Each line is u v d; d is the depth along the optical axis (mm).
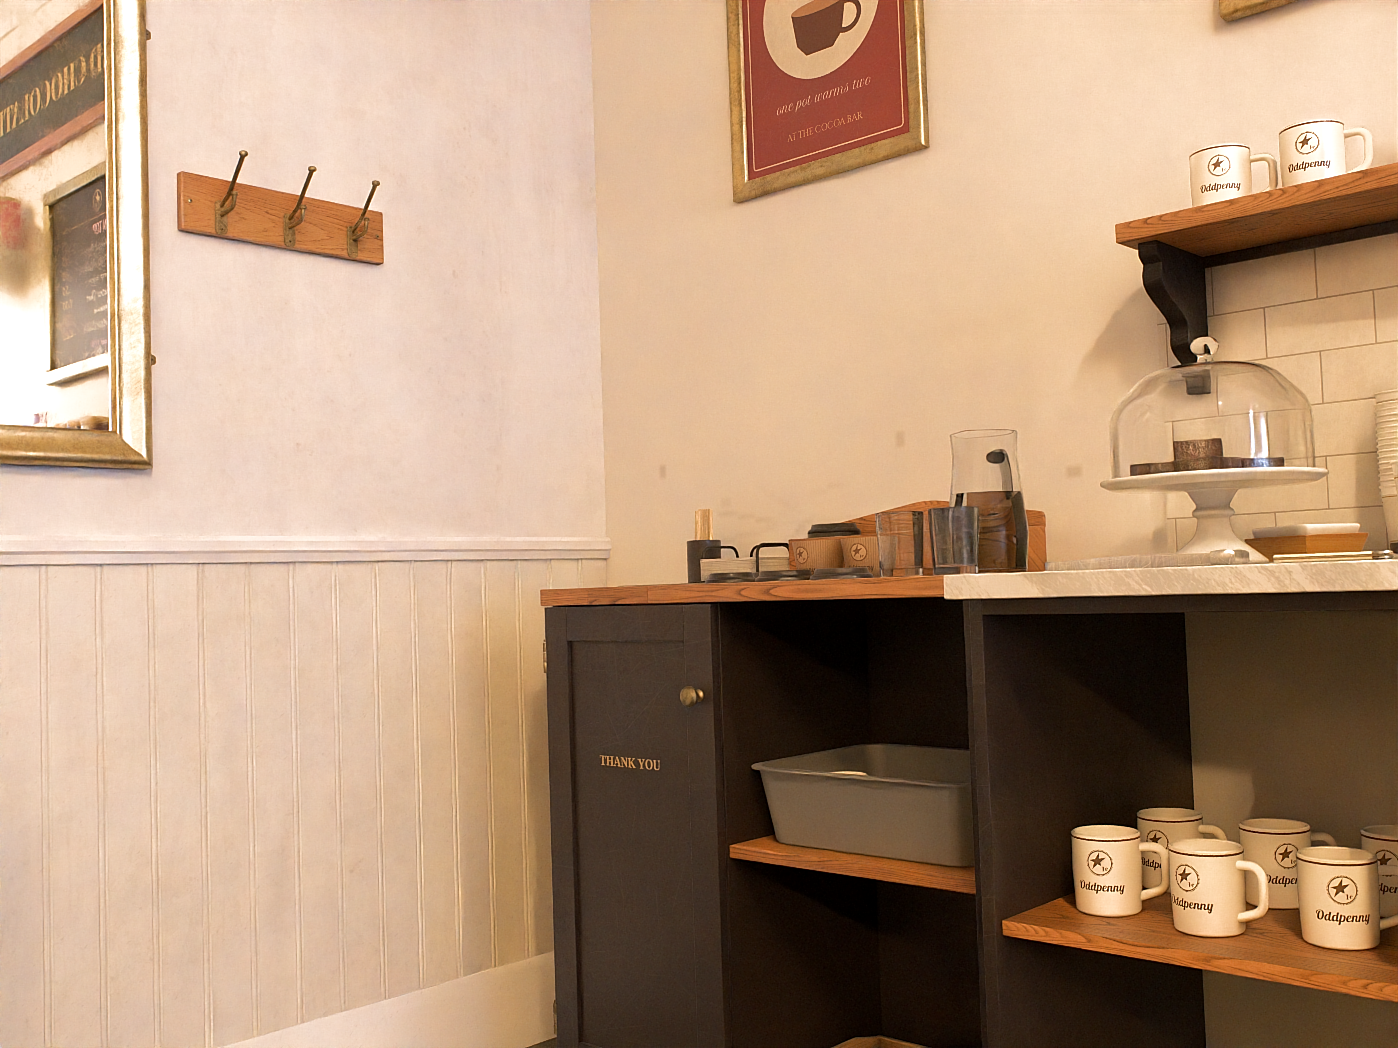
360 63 2601
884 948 2446
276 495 2421
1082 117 2228
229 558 2340
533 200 2899
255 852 2356
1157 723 1987
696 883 2196
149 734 2230
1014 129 2314
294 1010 2391
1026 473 2291
